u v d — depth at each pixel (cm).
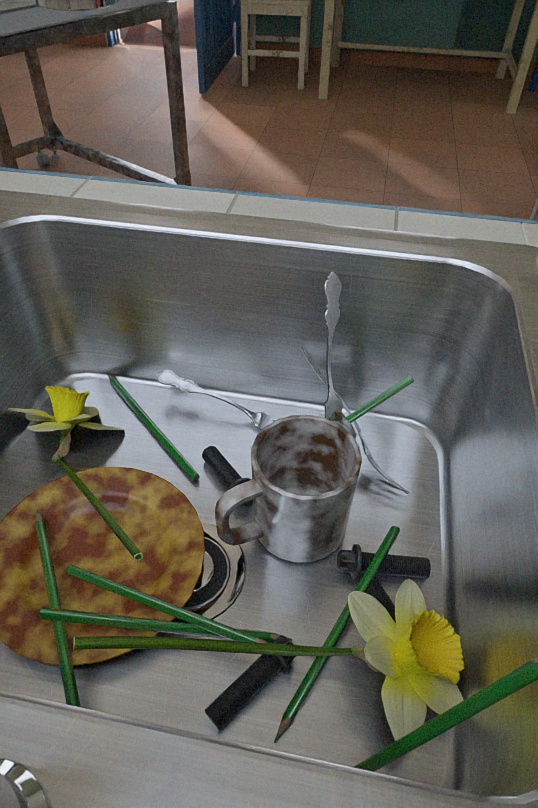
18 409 52.8
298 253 48.8
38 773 20.9
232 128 308.7
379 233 49.3
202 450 54.6
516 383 39.1
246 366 57.5
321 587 44.9
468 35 375.9
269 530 44.4
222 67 378.4
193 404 59.0
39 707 22.5
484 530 39.8
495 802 20.5
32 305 55.1
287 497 40.1
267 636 41.2
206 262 51.0
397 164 278.2
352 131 308.1
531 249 47.7
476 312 47.7
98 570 45.2
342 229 49.7
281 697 39.1
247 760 21.3
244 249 49.5
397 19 377.1
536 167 278.1
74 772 21.0
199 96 345.0
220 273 51.4
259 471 41.3
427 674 35.7
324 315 49.5
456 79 376.6
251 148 289.6
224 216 51.0
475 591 39.2
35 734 21.8
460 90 360.5
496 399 42.7
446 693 37.2
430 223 51.5
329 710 38.6
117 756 21.3
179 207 53.0
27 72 373.7
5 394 53.6
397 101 343.8
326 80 337.6
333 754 36.8
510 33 361.5
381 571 44.4
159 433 54.9
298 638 42.0
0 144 163.9
